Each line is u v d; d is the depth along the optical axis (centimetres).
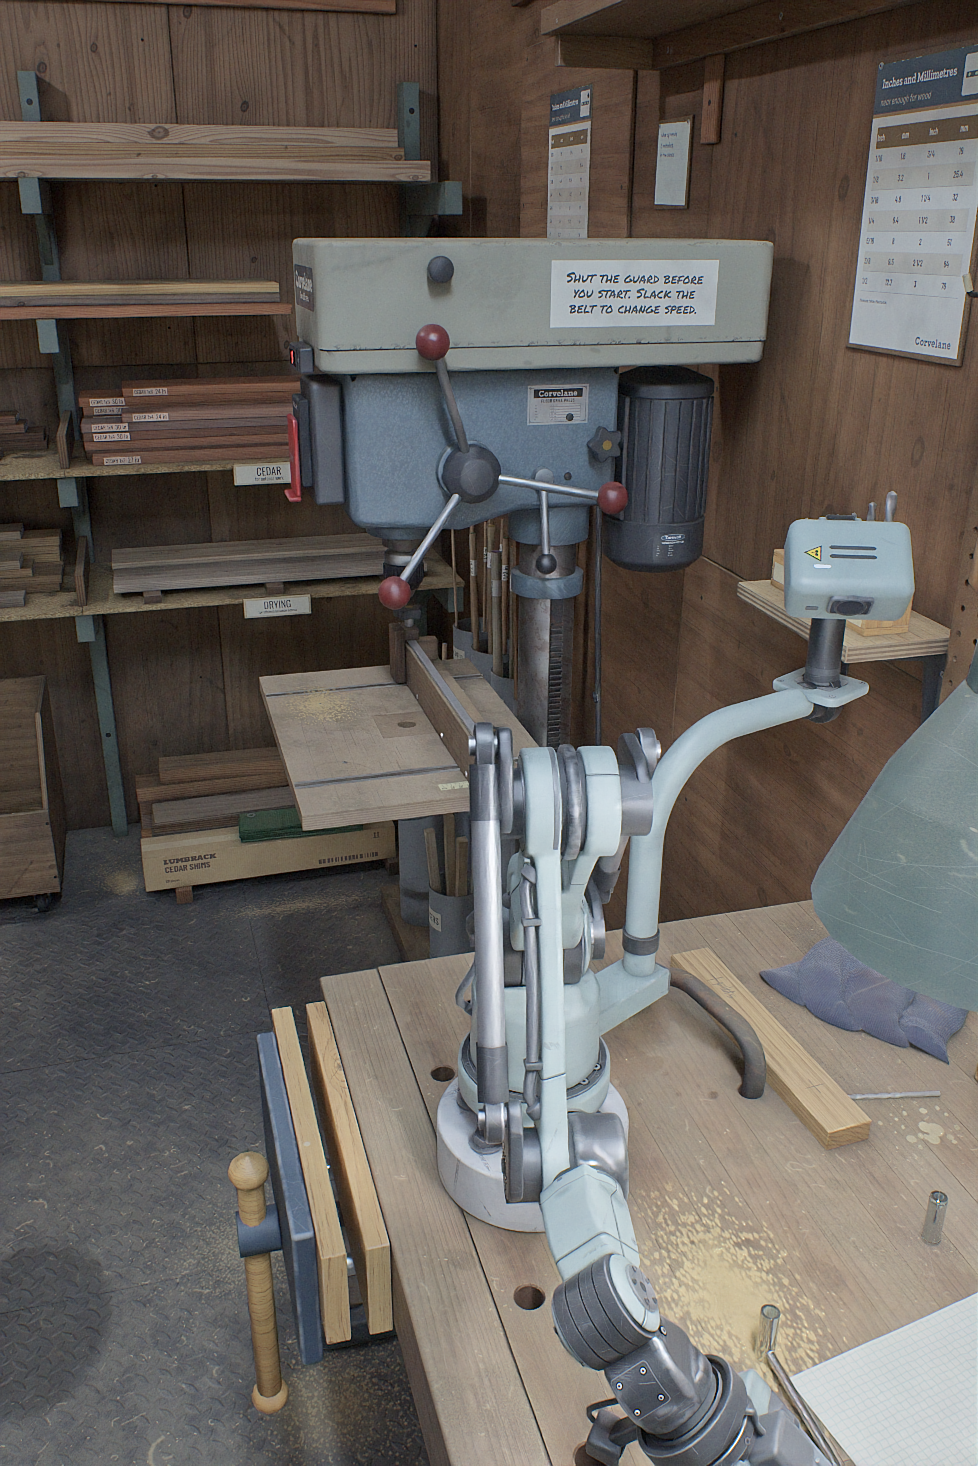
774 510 152.4
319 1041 106.0
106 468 253.5
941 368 117.9
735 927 123.3
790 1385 73.3
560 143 208.0
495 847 64.4
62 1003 257.3
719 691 172.9
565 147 205.9
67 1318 183.3
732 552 164.6
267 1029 249.6
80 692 316.0
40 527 297.8
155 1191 207.6
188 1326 182.1
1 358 281.2
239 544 299.8
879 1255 84.1
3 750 306.4
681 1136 95.1
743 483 159.5
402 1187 89.9
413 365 132.0
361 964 271.4
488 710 164.1
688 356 140.1
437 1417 72.9
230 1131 221.4
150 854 291.5
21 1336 180.2
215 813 304.8
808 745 150.2
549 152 213.7
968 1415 72.5
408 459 139.5
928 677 122.7
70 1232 199.0
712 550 170.4
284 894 299.4
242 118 276.1
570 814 64.2
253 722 332.3
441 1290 81.2
